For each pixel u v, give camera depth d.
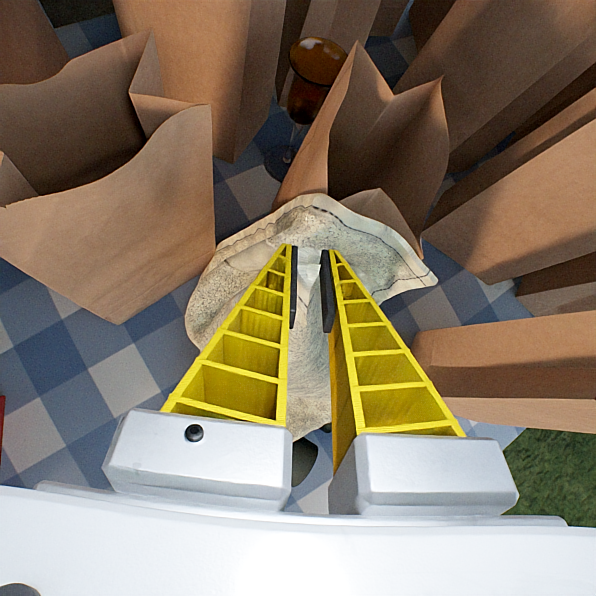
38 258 0.176
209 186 0.232
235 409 0.071
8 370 0.340
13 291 0.351
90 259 0.215
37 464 0.333
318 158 0.183
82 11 1.184
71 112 0.179
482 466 0.050
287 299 0.084
